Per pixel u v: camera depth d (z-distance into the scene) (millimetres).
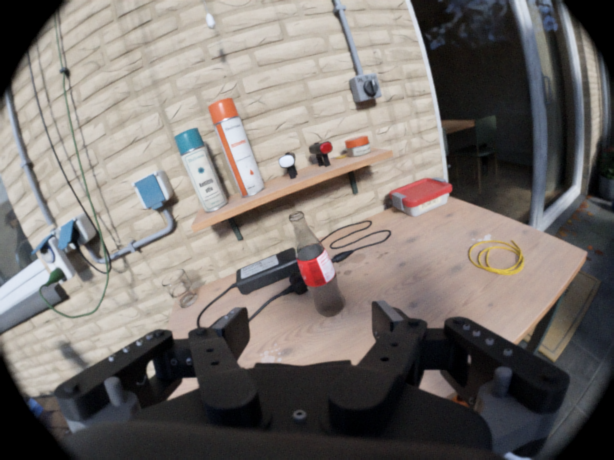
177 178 587
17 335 509
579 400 475
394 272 497
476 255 449
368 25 573
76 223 479
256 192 560
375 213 802
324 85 611
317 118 641
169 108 518
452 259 467
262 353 402
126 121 491
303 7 512
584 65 1019
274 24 513
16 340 510
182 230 638
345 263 583
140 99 483
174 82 499
